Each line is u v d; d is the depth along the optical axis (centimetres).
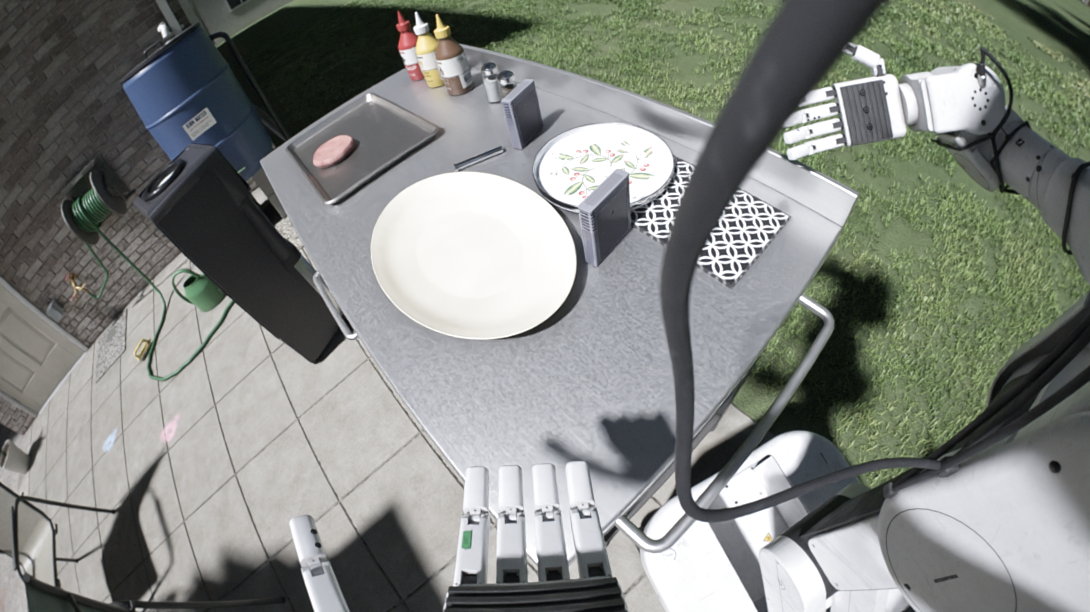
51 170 139.2
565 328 48.0
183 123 151.6
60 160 142.1
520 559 17.7
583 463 23.6
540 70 78.3
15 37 80.1
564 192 60.9
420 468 129.3
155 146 192.3
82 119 143.3
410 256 58.1
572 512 20.9
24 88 100.9
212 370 169.0
